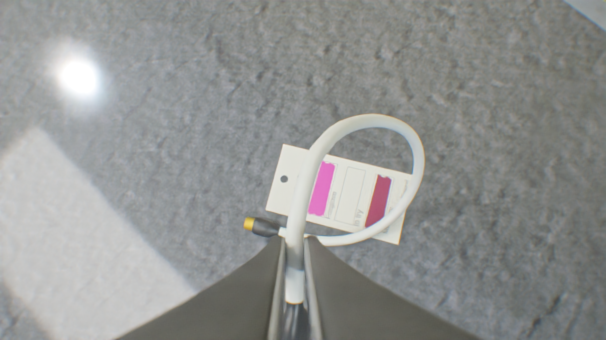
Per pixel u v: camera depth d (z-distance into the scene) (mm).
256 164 327
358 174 319
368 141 323
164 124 339
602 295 292
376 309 83
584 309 292
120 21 357
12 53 360
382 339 69
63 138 344
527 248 301
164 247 322
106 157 338
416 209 312
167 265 320
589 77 317
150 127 339
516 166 311
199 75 343
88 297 321
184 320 78
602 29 322
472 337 70
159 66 347
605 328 289
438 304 300
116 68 350
